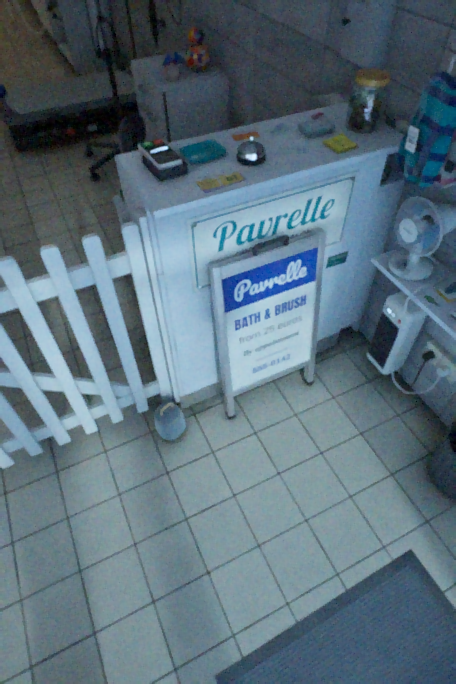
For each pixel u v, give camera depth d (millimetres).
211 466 1810
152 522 1667
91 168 3212
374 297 2070
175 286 1449
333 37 1736
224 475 1785
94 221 2954
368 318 2173
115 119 3750
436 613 1460
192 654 1400
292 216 1459
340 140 1336
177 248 1342
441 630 1429
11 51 5259
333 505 1700
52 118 3532
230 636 1429
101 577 1547
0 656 1403
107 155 3278
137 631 1442
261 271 1514
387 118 1598
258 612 1472
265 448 1860
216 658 1392
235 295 1528
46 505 1715
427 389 1947
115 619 1464
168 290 1447
